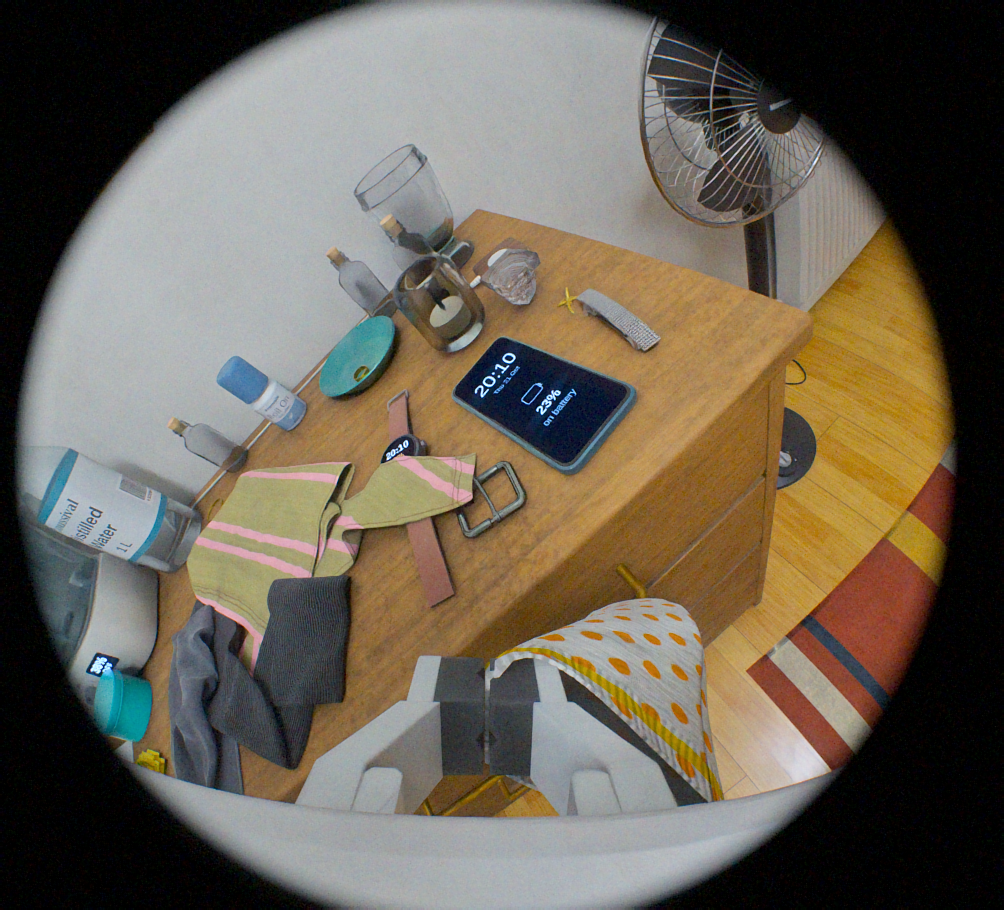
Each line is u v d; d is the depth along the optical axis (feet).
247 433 1.924
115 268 1.299
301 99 1.295
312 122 1.359
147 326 1.468
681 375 0.841
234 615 1.177
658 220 2.358
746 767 2.370
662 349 0.897
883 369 3.032
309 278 1.680
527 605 0.821
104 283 1.304
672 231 2.456
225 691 1.038
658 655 0.402
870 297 3.347
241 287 1.570
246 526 1.327
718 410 0.765
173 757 1.030
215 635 1.234
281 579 1.112
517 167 1.812
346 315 1.845
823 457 3.027
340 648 0.929
